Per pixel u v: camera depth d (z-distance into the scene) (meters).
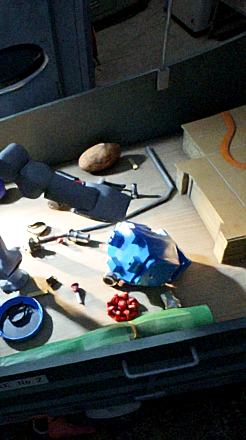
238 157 1.114
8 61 1.452
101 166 1.412
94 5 3.283
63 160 1.561
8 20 1.898
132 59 2.913
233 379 0.919
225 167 1.111
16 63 1.410
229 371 0.860
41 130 1.424
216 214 1.047
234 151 1.134
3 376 0.782
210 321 0.877
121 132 1.437
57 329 1.146
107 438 1.429
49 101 1.465
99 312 1.124
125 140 1.471
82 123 1.399
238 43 1.153
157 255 0.944
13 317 1.222
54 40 1.995
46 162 1.568
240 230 0.972
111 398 0.971
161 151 1.409
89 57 2.153
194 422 1.337
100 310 1.127
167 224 1.206
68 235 1.278
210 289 1.029
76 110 1.347
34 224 1.408
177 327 0.895
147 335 0.920
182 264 1.017
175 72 1.221
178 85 1.262
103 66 3.015
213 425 1.305
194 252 1.112
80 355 0.744
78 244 1.295
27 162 0.756
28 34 1.963
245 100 1.319
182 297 1.049
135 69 2.808
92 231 1.305
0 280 1.295
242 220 0.987
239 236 0.964
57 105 1.327
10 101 1.403
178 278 1.086
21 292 1.271
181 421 1.357
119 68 2.903
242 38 1.142
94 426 1.455
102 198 0.757
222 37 2.613
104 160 1.389
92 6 3.289
